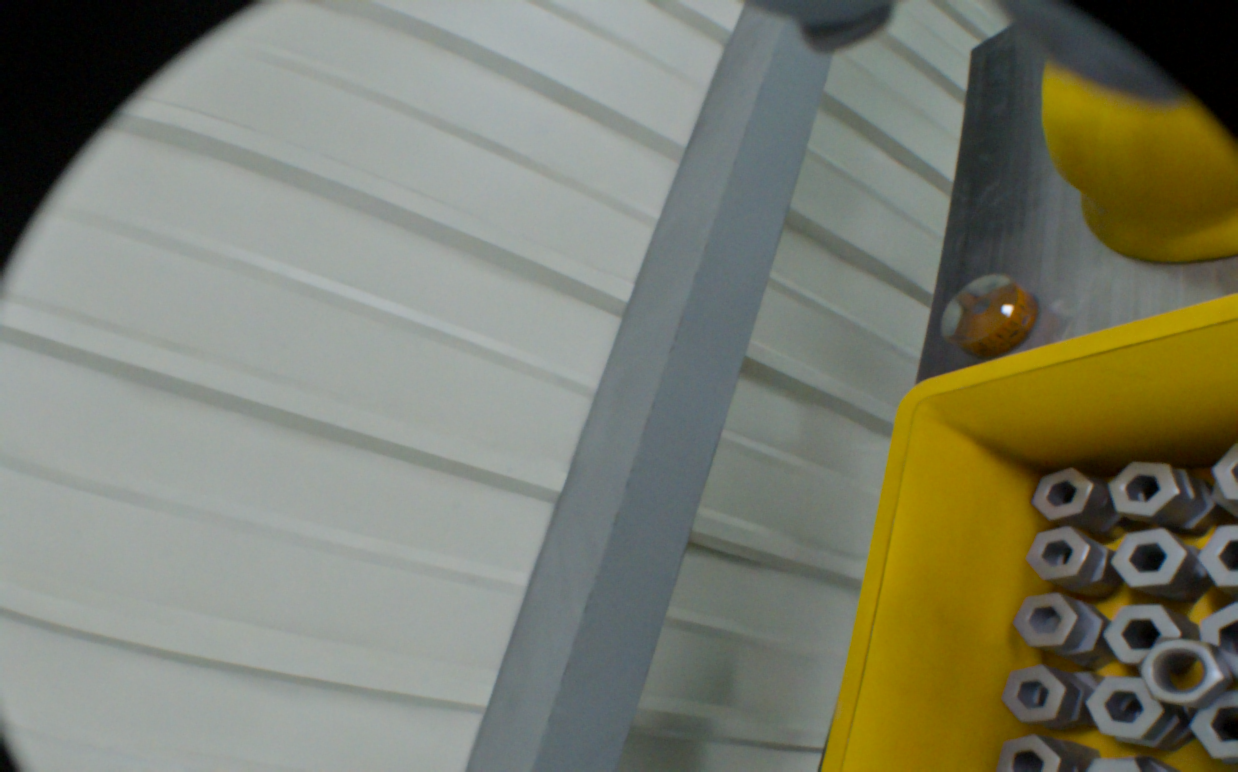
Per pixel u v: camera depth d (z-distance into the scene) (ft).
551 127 1.897
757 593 2.195
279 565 1.535
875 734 0.898
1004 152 1.681
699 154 1.872
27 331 1.225
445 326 1.736
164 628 1.365
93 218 1.318
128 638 1.327
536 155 1.869
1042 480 1.065
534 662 1.490
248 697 1.486
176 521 1.429
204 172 1.451
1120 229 1.202
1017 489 1.112
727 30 2.173
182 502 1.427
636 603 1.385
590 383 1.925
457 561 1.735
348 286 1.625
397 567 1.664
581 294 1.911
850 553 2.397
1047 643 0.954
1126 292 1.221
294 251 1.561
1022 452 1.104
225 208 1.480
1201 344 0.651
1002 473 1.094
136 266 1.384
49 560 1.289
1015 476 1.113
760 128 1.592
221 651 1.421
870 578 0.952
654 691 2.001
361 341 1.639
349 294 1.618
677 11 2.107
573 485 1.739
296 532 1.545
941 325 1.699
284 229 1.549
